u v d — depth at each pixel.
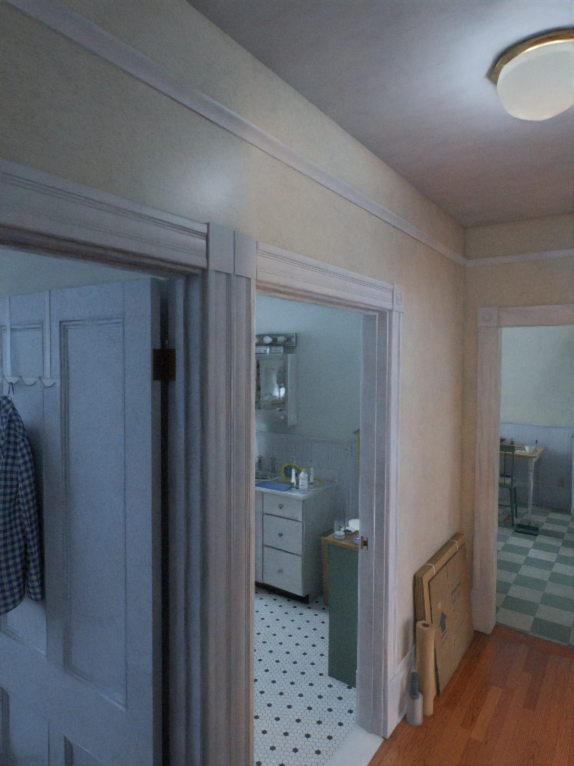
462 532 3.283
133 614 1.370
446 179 2.342
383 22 1.256
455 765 2.147
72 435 1.534
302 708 2.492
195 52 1.215
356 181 1.937
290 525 3.533
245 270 1.360
